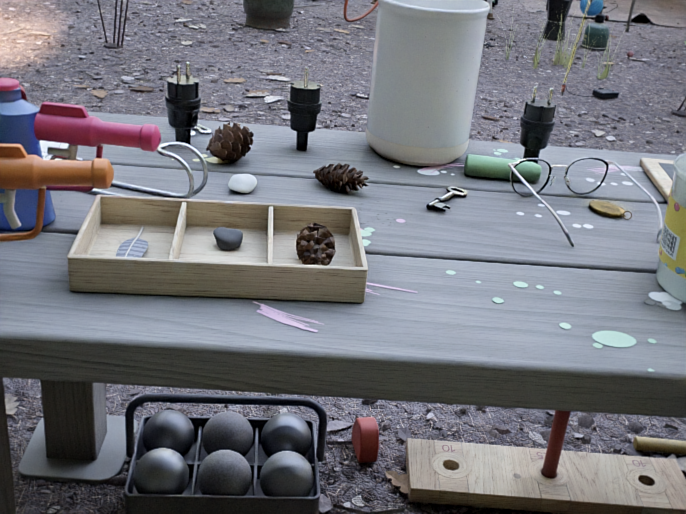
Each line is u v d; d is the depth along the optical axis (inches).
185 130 40.47
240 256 30.72
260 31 151.02
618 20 190.30
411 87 39.29
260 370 26.17
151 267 27.72
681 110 124.88
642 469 50.30
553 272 32.15
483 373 26.33
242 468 45.09
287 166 39.79
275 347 26.02
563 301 30.15
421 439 51.16
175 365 26.05
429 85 39.12
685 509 47.56
